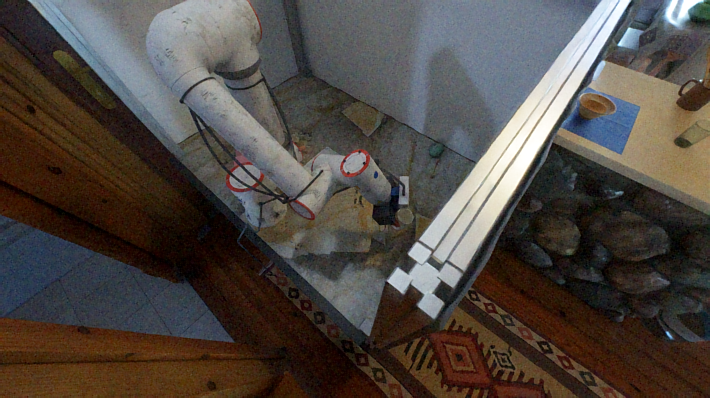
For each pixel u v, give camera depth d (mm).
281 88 1371
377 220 698
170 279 1425
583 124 967
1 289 1468
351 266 844
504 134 249
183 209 1541
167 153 1334
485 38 762
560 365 1294
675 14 1837
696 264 955
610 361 1310
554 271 1469
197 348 636
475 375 1268
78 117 950
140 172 1222
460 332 1372
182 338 616
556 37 657
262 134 539
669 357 1322
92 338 397
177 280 1471
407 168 1076
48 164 880
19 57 777
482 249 216
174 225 1557
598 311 1441
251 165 804
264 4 1109
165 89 993
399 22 907
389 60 1040
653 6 3234
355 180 585
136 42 855
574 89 291
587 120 979
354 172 574
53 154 898
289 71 1398
